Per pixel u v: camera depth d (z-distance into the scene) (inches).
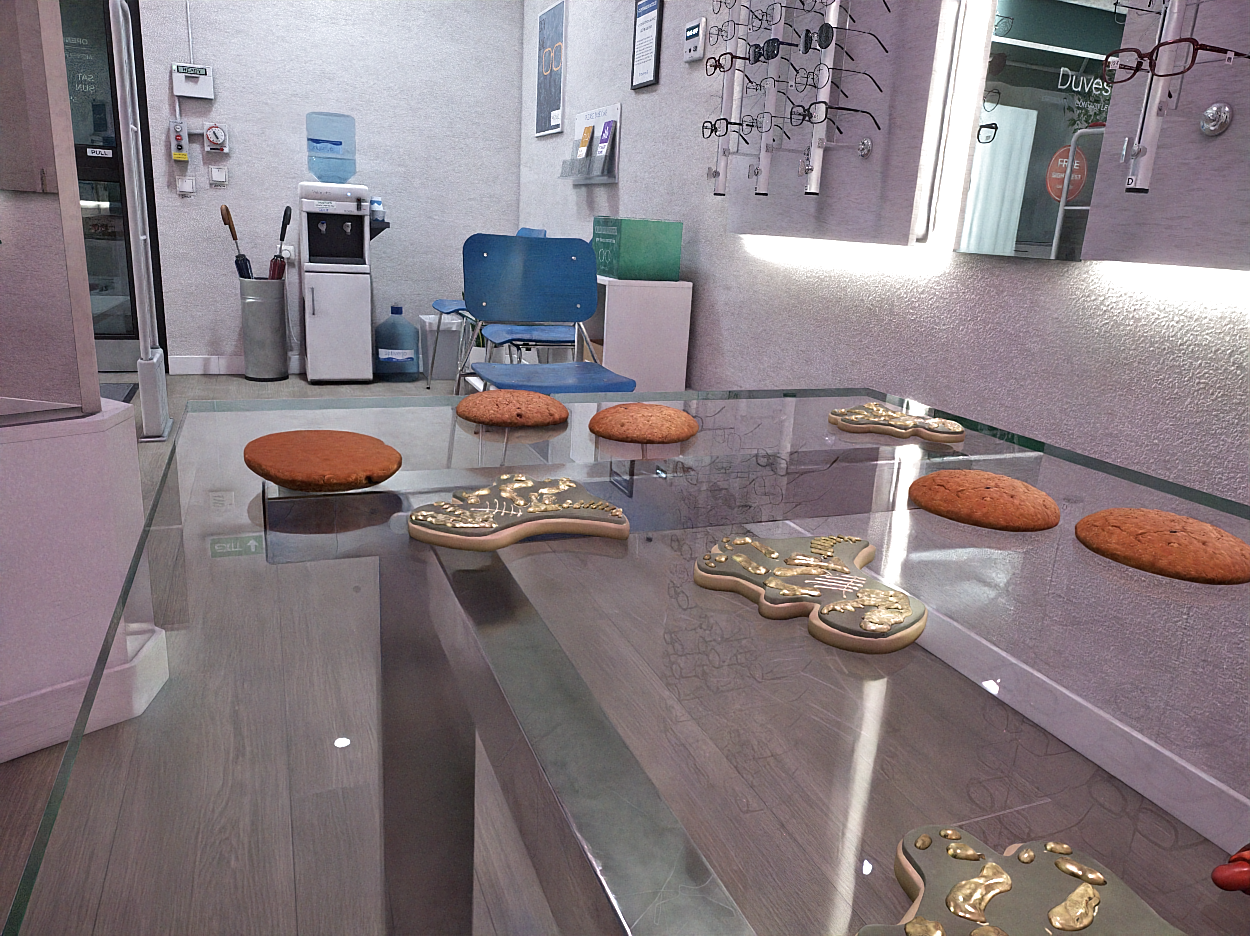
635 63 128.56
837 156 80.12
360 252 172.23
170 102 162.03
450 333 182.66
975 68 68.97
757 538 15.41
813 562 14.25
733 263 105.78
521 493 17.07
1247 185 47.09
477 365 99.56
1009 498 18.05
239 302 175.43
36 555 53.68
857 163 77.50
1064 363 62.62
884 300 80.42
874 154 75.32
